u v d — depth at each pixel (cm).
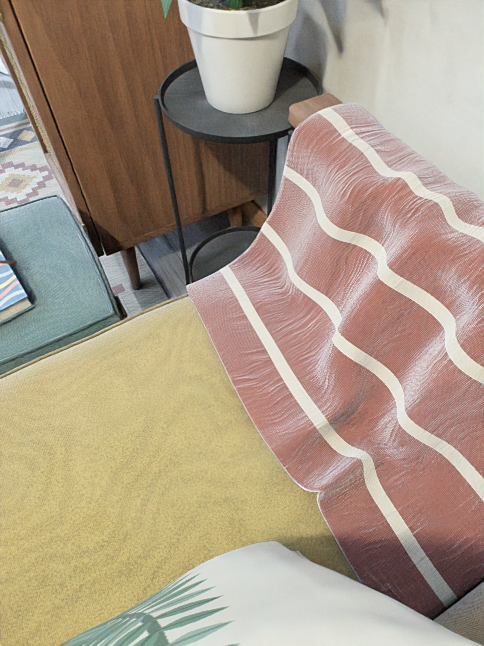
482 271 37.6
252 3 57.3
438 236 39.8
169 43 72.0
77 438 47.6
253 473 46.4
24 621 39.3
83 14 63.5
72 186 81.3
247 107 63.0
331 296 52.4
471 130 55.9
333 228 48.0
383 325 44.8
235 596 21.4
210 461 47.0
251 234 102.7
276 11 52.7
